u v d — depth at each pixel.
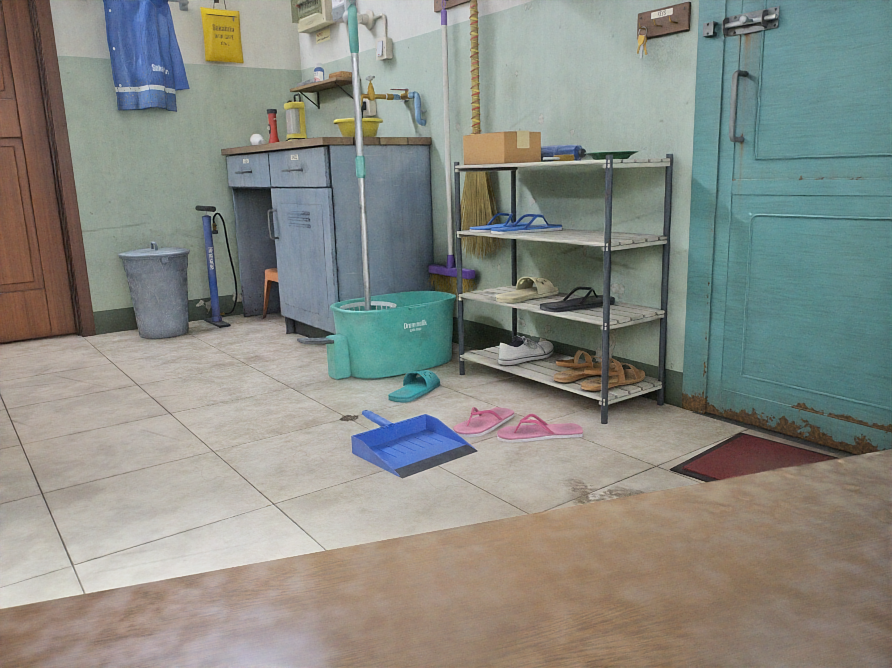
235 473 1.749
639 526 0.530
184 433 2.034
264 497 1.613
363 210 2.492
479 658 0.392
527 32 2.400
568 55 2.271
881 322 1.642
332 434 1.992
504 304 2.277
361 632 0.417
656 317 2.069
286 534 1.444
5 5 3.041
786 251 1.798
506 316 2.712
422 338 2.579
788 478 0.602
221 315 3.718
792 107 1.732
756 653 0.389
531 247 2.543
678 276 2.063
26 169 3.190
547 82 2.361
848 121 1.634
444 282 2.935
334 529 1.458
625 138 2.140
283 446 1.914
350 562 0.492
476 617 0.428
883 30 1.549
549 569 0.476
